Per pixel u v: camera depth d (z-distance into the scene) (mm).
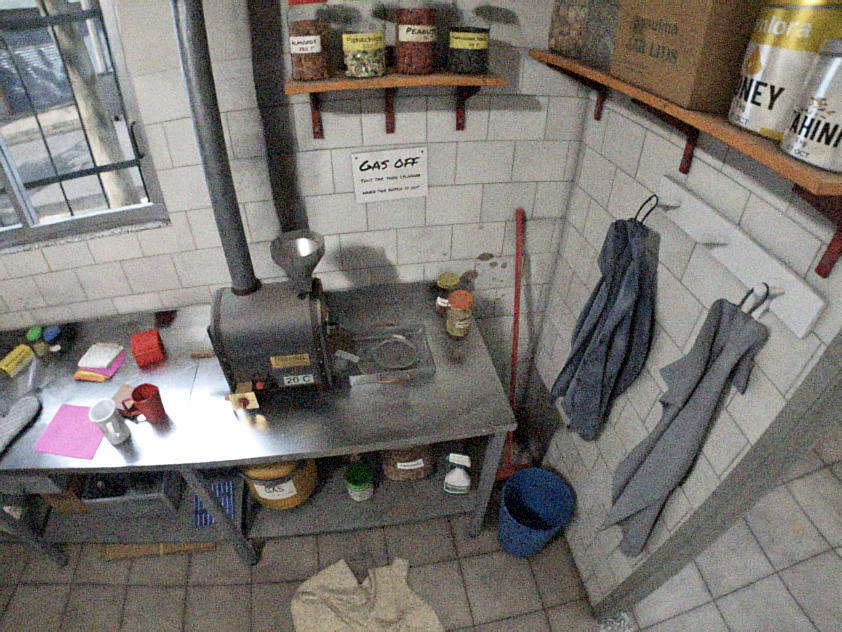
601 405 1334
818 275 636
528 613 1605
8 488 1222
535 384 2093
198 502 1764
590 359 1216
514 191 1515
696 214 922
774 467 803
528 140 1401
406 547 1845
